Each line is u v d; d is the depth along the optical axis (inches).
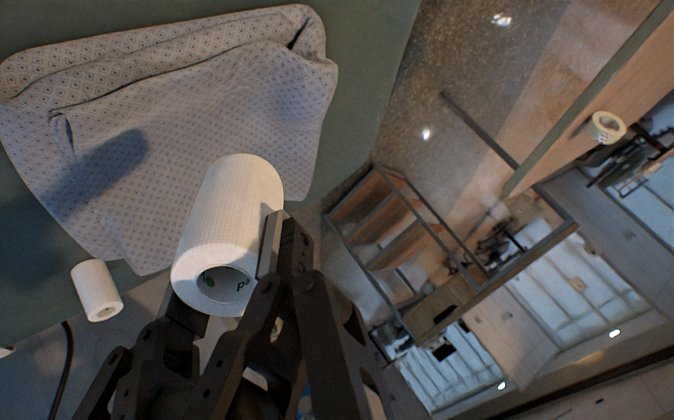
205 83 14.34
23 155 13.29
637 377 262.90
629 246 258.84
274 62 15.81
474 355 429.66
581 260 318.72
